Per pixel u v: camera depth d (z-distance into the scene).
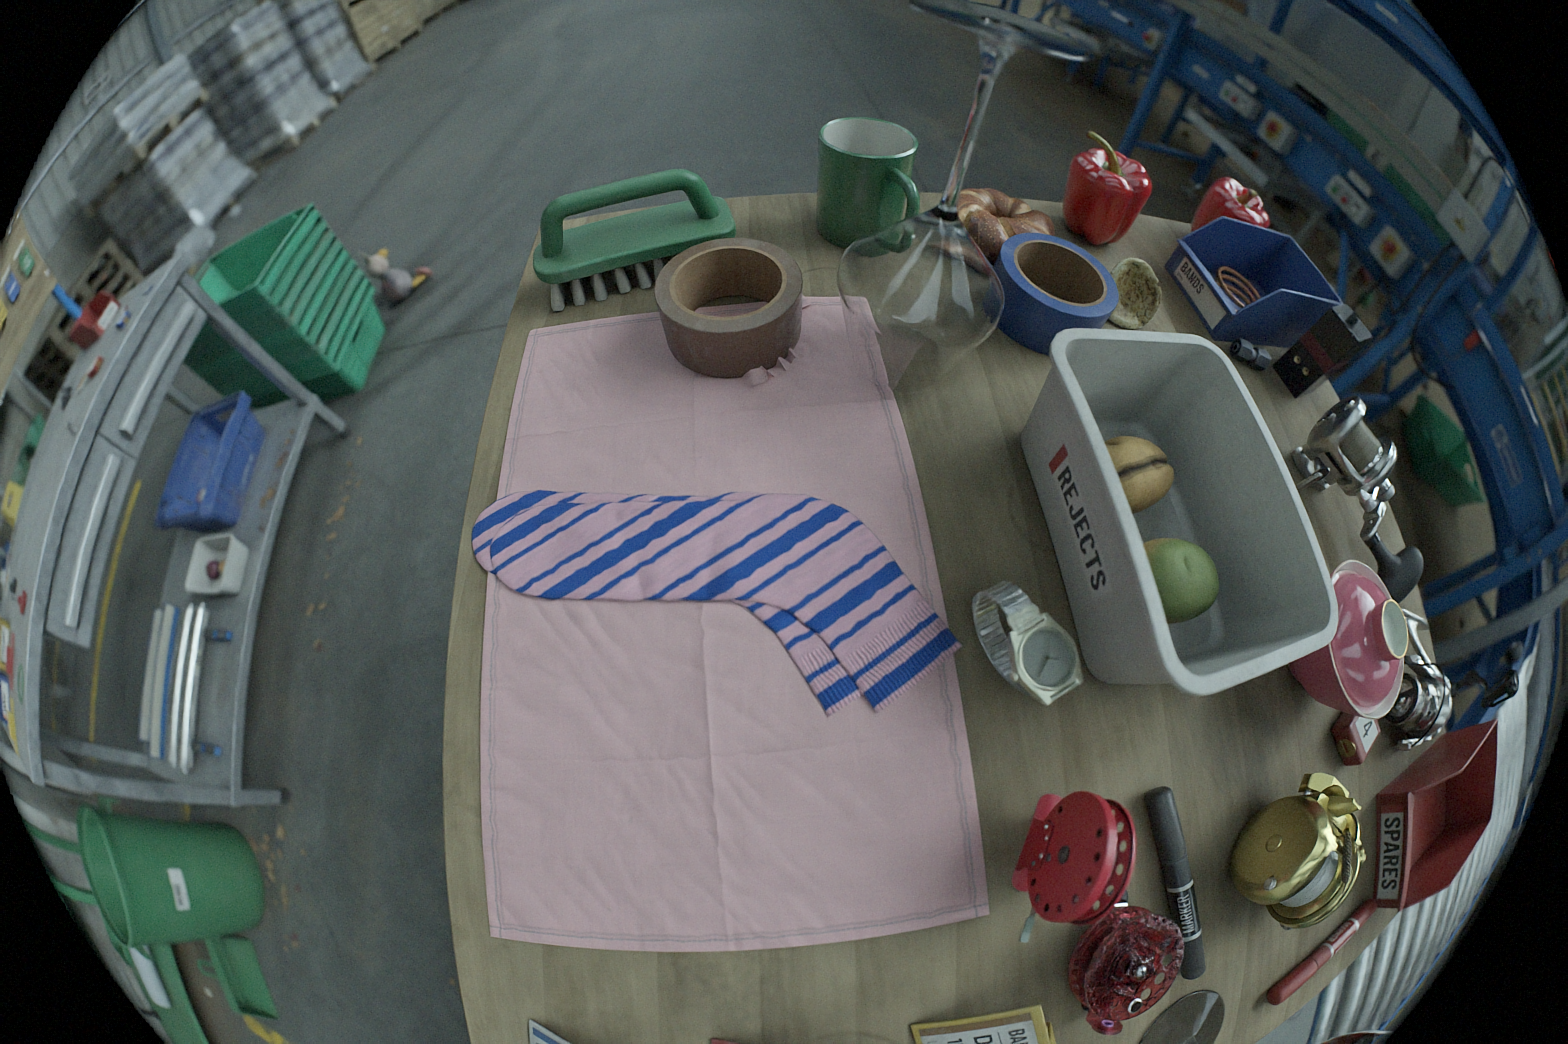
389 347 1.474
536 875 0.217
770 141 1.953
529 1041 0.172
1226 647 0.246
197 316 0.705
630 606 0.283
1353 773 0.207
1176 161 2.122
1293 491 0.211
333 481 1.246
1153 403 0.310
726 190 1.767
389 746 0.937
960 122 2.092
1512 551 0.407
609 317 0.384
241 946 0.615
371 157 2.312
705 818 0.234
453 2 5.481
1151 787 0.229
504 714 0.255
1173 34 1.185
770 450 0.325
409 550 1.149
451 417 1.326
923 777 0.240
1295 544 0.208
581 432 0.334
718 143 1.955
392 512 1.197
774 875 0.221
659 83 2.358
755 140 1.960
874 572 0.286
